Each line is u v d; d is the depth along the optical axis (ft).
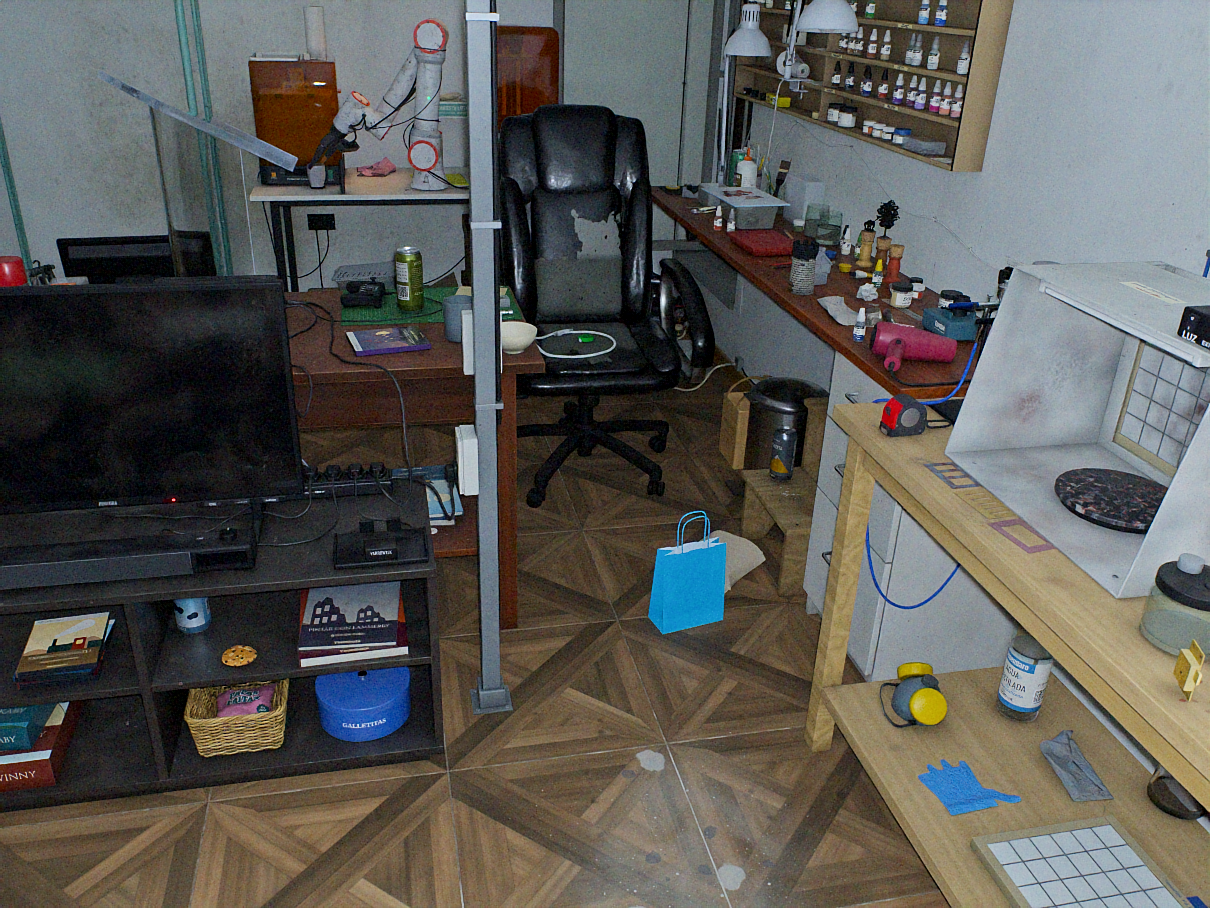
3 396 5.981
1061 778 6.217
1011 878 5.477
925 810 5.988
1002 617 7.709
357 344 7.472
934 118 8.091
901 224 9.215
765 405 10.119
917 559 7.281
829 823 6.654
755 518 9.889
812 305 8.224
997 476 5.428
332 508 6.920
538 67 14.665
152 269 13.842
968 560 5.173
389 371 7.162
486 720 7.459
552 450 11.698
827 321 7.850
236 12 13.548
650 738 7.340
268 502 6.967
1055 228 7.128
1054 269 5.212
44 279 13.331
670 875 6.229
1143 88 6.236
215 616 6.932
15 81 13.345
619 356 10.191
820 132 10.750
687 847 6.433
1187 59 5.888
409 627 6.890
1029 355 5.517
